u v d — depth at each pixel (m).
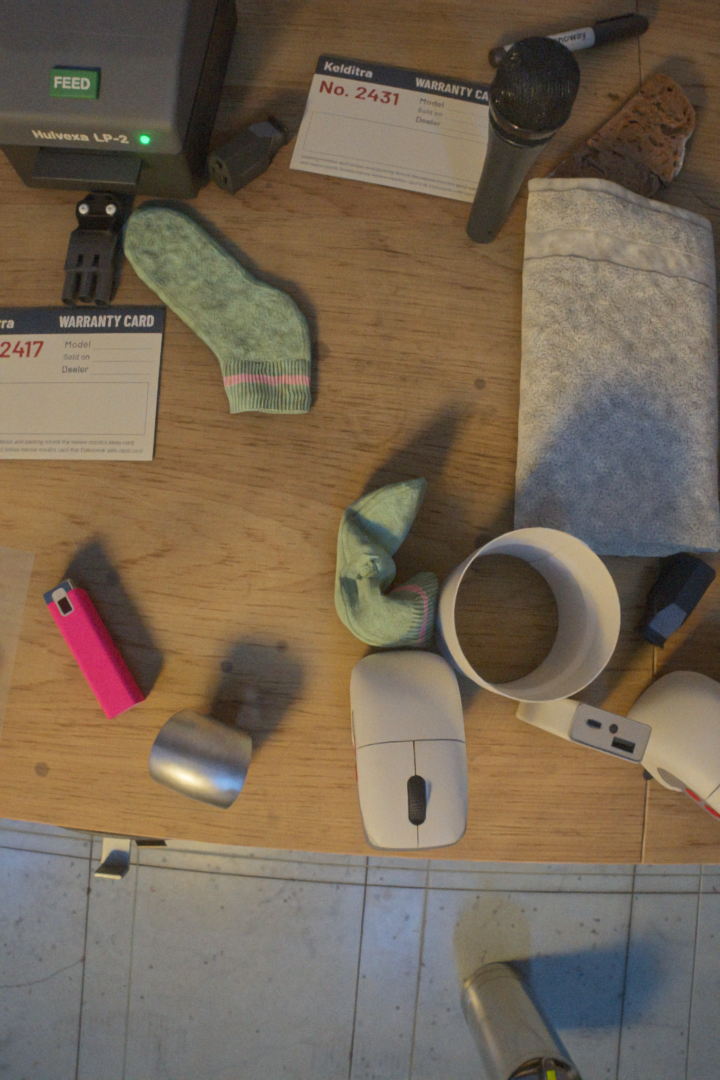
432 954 1.256
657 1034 1.237
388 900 1.269
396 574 0.489
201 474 0.497
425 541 0.492
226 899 1.265
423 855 0.464
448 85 0.540
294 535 0.492
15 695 0.474
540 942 1.261
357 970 1.250
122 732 0.472
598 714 0.371
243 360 0.498
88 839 1.277
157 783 0.434
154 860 1.273
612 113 0.543
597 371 0.477
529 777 0.472
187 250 0.512
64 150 0.467
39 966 1.241
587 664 0.409
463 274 0.520
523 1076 0.929
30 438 0.496
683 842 0.466
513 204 0.529
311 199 0.527
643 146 0.523
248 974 1.246
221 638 0.482
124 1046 1.224
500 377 0.509
